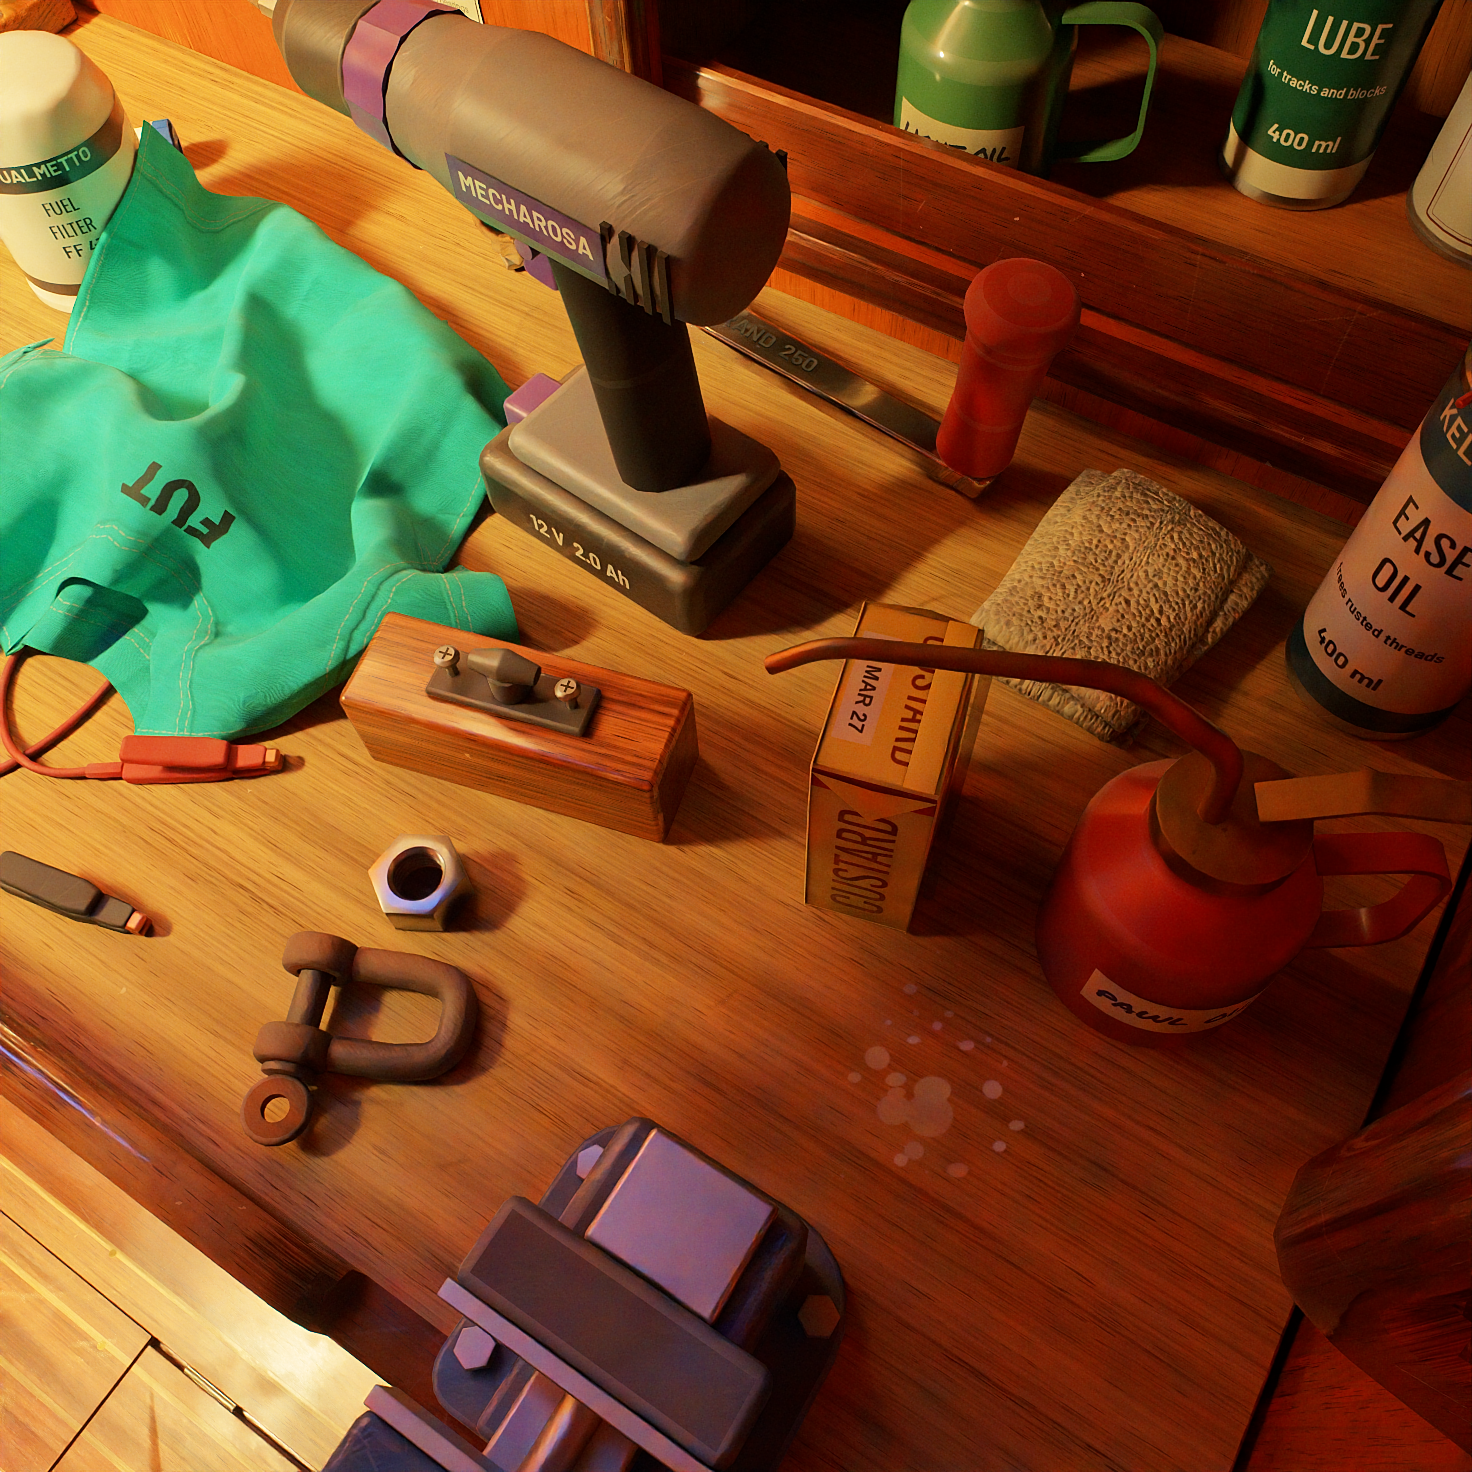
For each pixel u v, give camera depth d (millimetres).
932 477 546
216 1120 418
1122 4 502
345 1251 397
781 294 605
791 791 473
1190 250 485
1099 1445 365
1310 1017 425
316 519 530
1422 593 408
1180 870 347
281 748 488
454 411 535
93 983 443
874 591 517
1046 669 291
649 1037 428
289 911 455
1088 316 529
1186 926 357
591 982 438
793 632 508
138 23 726
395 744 461
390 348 561
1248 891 342
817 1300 369
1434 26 599
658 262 353
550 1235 315
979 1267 389
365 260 626
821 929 445
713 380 579
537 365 587
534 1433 329
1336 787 336
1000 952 439
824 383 547
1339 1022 424
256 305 578
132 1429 1136
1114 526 496
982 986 433
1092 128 598
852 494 543
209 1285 1194
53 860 467
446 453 535
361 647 474
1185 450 544
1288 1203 223
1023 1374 374
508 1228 316
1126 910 365
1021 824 463
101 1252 1212
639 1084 420
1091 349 517
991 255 537
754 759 480
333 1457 293
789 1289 348
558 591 522
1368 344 473
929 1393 373
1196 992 369
